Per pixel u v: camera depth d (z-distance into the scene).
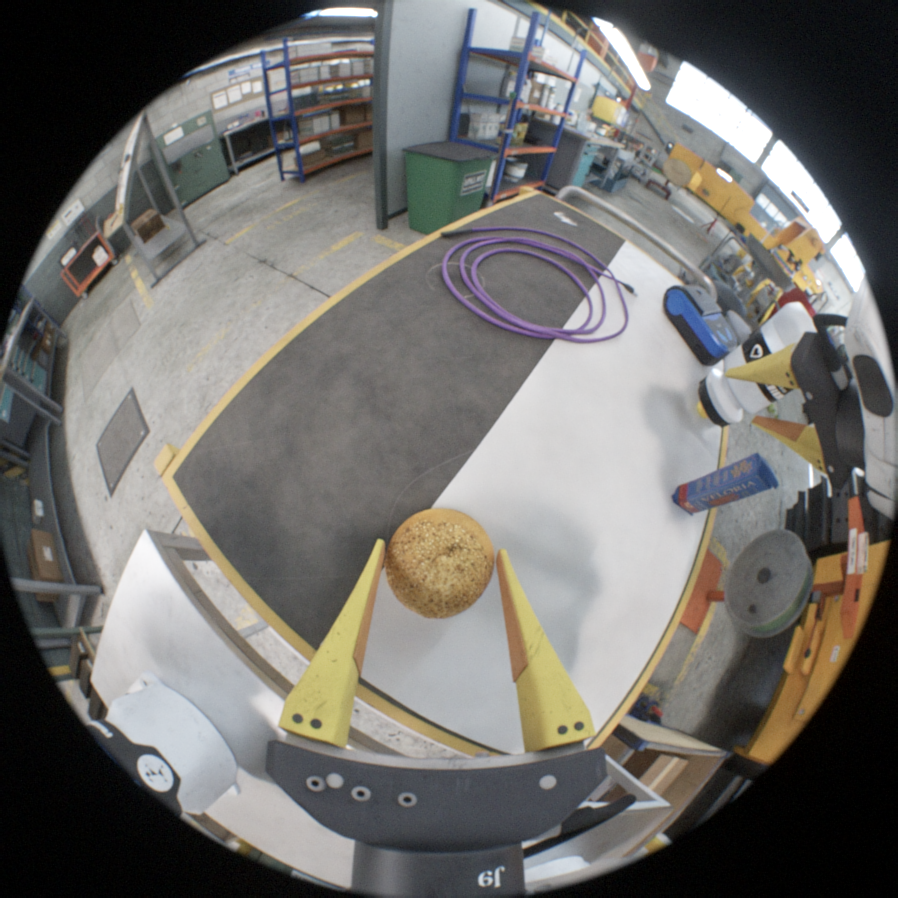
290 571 0.188
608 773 0.275
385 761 0.062
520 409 0.248
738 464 0.157
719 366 0.321
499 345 0.271
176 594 0.186
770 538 0.669
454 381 0.252
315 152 1.877
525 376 0.262
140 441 1.009
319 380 0.241
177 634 0.170
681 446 0.257
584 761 0.051
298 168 1.819
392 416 0.236
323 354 0.251
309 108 1.244
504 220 0.366
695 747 0.306
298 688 0.077
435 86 0.779
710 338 0.271
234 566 0.182
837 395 0.053
